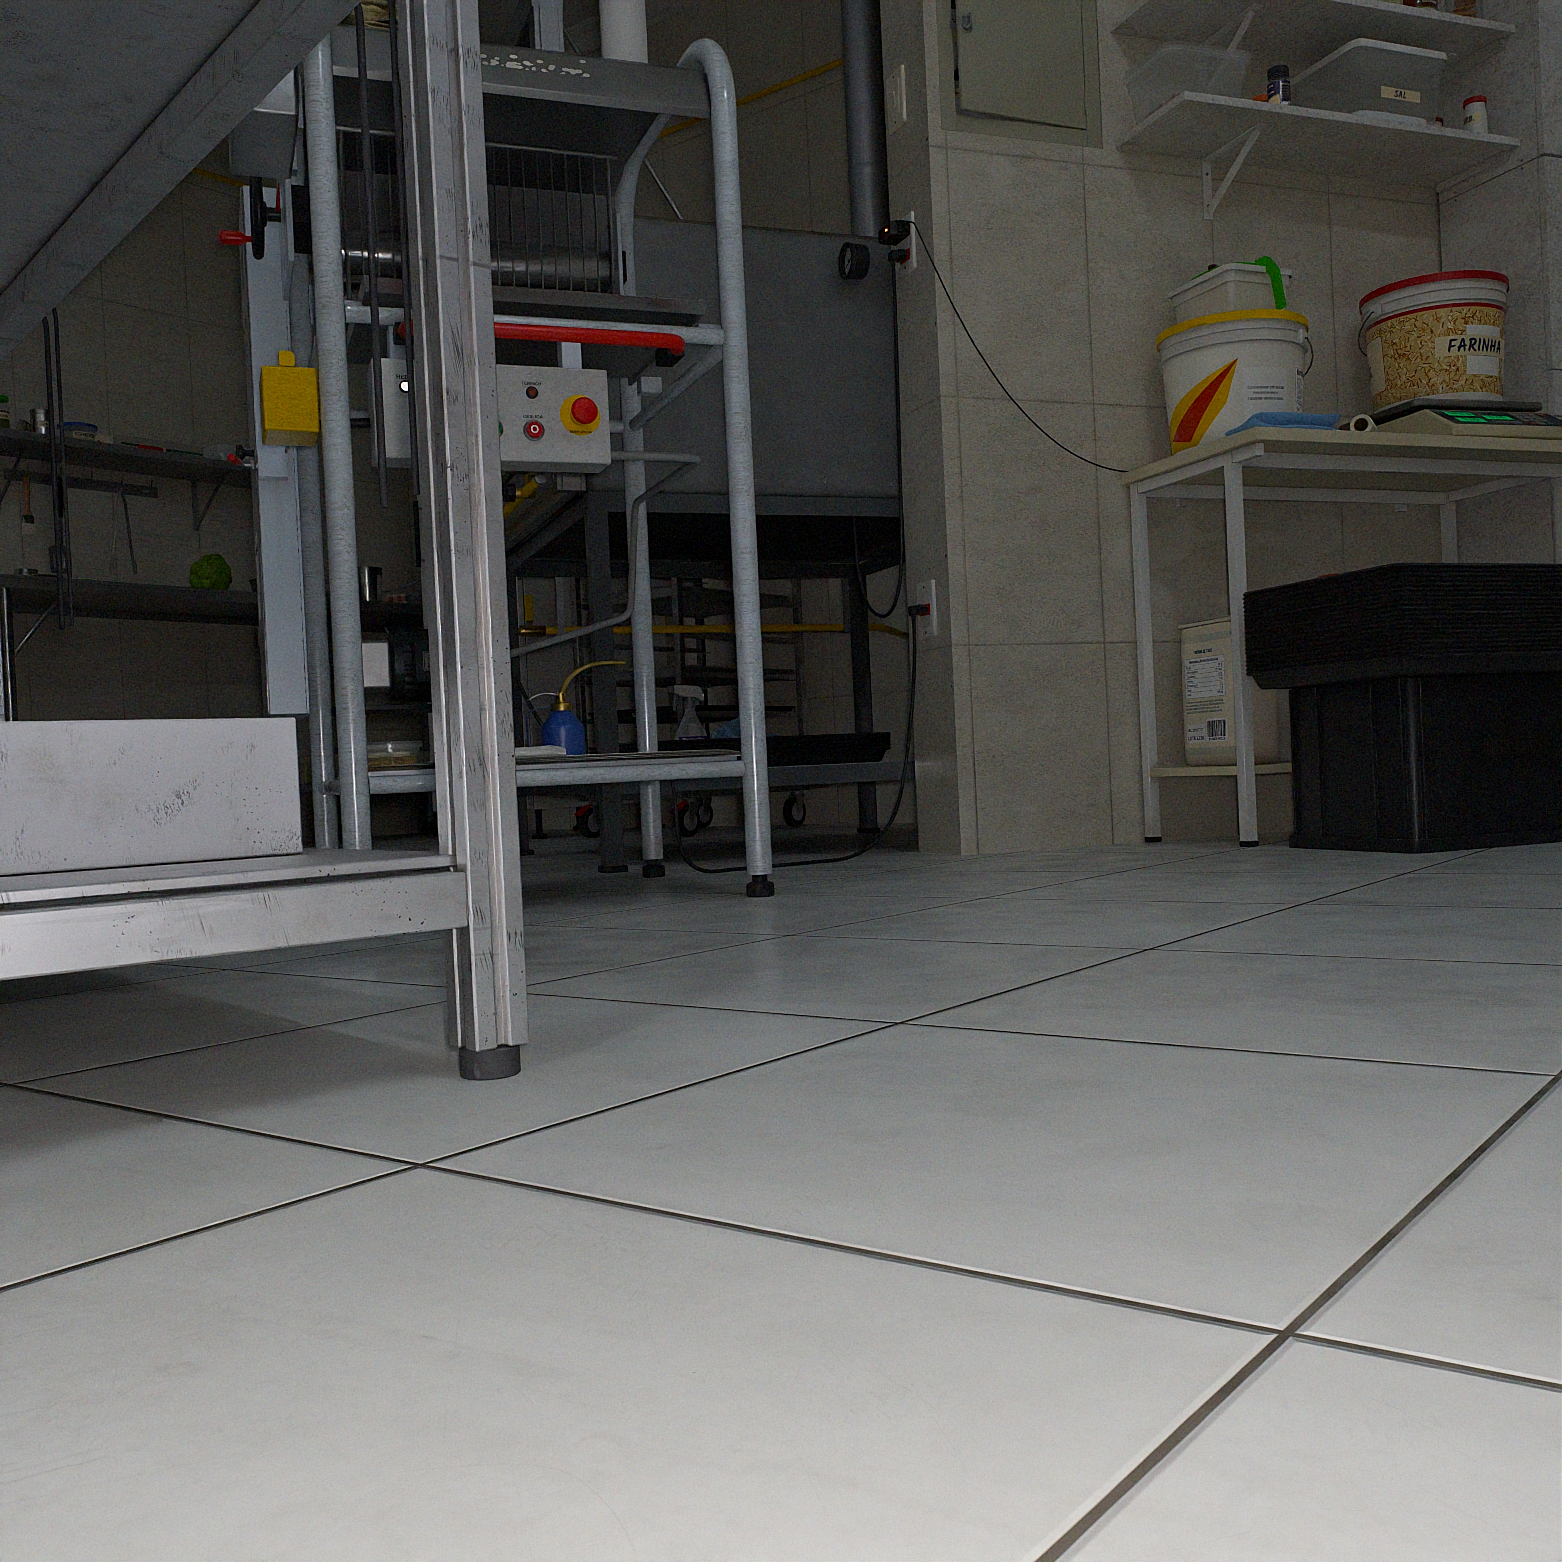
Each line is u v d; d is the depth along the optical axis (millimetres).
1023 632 3157
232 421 5717
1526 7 3295
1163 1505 389
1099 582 3224
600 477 3057
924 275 3130
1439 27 3283
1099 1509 388
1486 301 3199
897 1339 509
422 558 5251
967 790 3108
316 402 2103
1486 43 3369
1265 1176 682
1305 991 1188
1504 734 2644
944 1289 555
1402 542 3522
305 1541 391
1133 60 3261
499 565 994
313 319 2652
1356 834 2705
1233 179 3354
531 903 2395
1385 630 2524
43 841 989
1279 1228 607
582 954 1667
